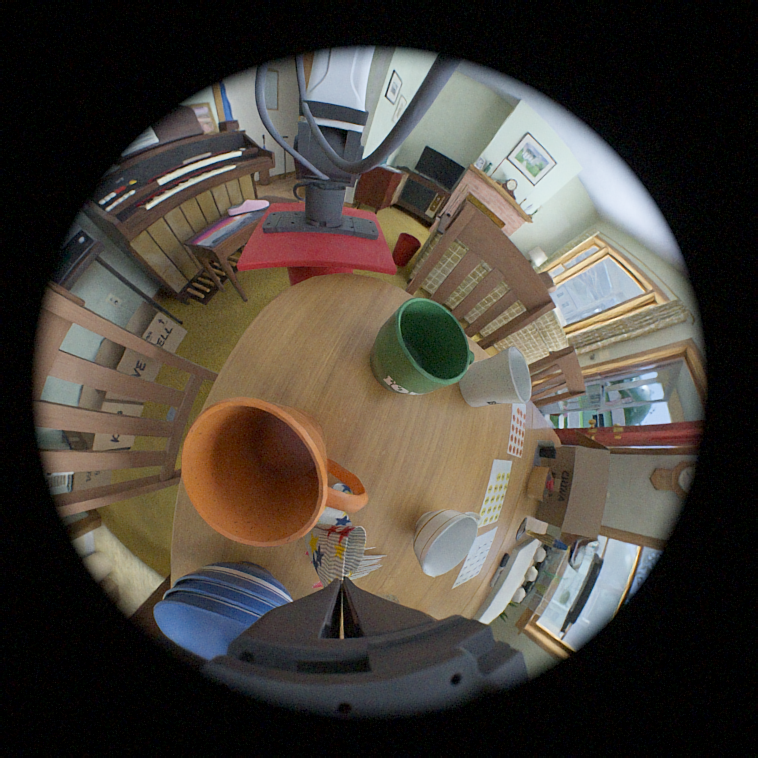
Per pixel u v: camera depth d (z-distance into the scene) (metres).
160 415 0.492
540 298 0.245
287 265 0.152
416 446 0.179
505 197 0.867
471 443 0.208
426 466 0.177
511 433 0.252
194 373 0.247
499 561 0.187
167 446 0.187
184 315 0.641
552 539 0.136
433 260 0.300
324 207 0.132
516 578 0.173
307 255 0.154
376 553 0.133
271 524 0.057
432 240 0.797
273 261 0.140
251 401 0.057
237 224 0.420
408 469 0.170
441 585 0.138
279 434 0.132
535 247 1.386
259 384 0.140
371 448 0.162
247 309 0.818
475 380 0.188
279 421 0.135
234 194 0.441
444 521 0.119
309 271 0.212
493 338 0.426
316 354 0.165
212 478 0.055
